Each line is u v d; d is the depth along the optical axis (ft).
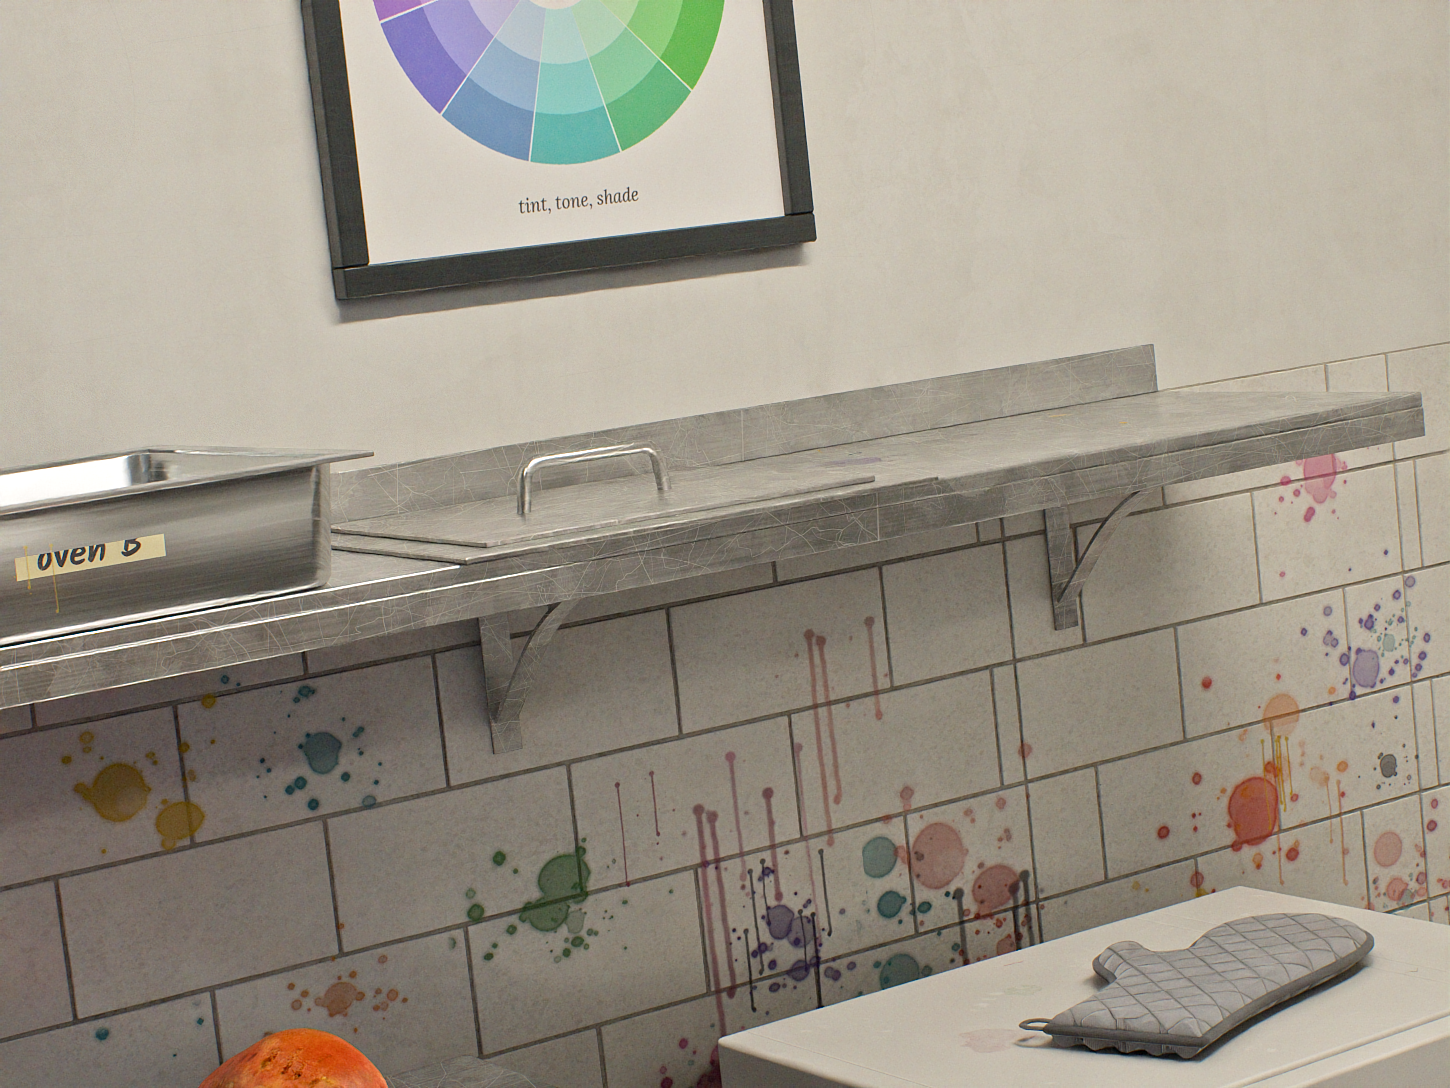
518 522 6.503
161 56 6.754
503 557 6.114
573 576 6.231
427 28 7.086
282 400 6.953
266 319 6.922
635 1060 7.536
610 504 6.672
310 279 6.980
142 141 6.738
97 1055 6.746
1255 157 8.594
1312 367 8.727
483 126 7.179
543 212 7.279
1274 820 8.709
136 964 6.789
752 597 7.675
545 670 7.348
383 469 7.068
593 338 7.407
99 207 6.688
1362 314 8.853
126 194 6.722
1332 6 8.739
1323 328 8.768
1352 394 7.690
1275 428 7.304
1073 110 8.217
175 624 5.748
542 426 7.337
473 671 7.238
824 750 7.820
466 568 6.091
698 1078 7.643
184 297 6.809
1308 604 8.755
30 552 5.559
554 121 7.285
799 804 7.791
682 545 6.375
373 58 7.011
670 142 7.470
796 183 7.641
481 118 7.175
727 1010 7.684
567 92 7.302
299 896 7.007
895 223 7.900
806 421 7.729
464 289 7.203
